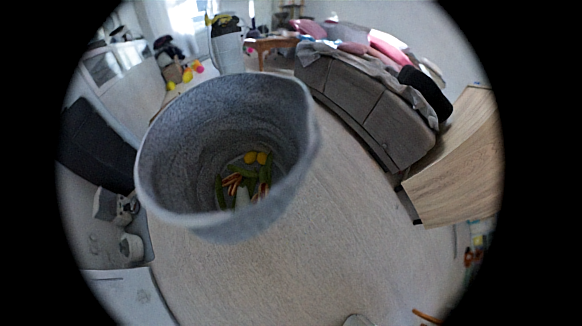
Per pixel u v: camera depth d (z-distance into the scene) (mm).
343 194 558
